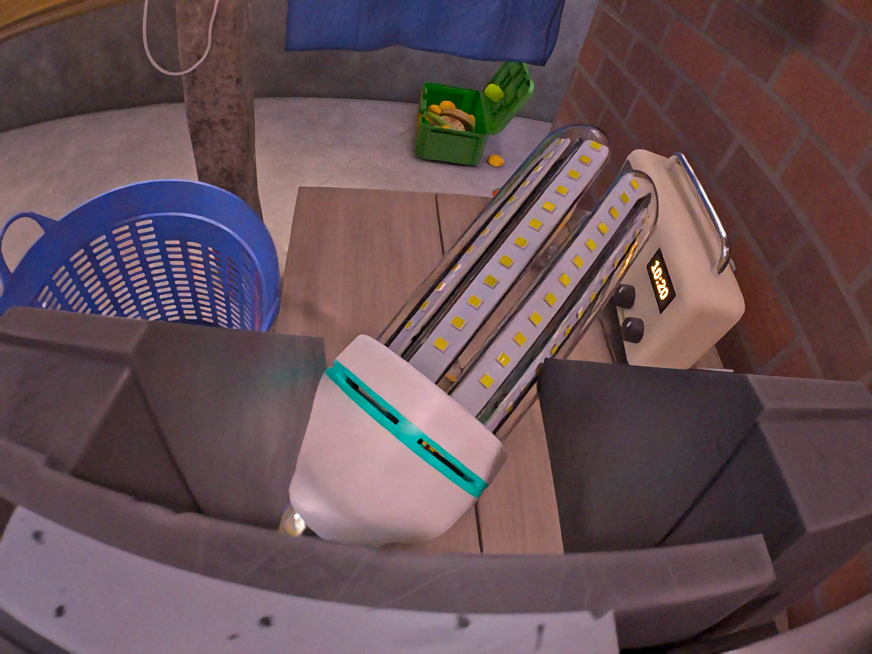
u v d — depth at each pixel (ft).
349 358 0.410
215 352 0.190
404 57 6.610
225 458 0.206
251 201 3.785
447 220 1.969
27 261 2.579
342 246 1.785
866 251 1.112
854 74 0.987
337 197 1.940
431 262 1.818
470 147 6.229
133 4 4.764
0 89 4.856
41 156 5.353
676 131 2.205
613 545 0.229
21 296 2.538
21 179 5.000
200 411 0.177
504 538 1.267
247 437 0.237
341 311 1.614
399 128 6.825
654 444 0.205
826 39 1.065
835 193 1.232
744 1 1.457
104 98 6.017
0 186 4.847
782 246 1.552
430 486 0.365
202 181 3.410
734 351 1.860
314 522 0.384
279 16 5.675
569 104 3.470
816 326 1.379
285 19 5.740
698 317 1.322
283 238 5.137
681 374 0.188
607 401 0.271
